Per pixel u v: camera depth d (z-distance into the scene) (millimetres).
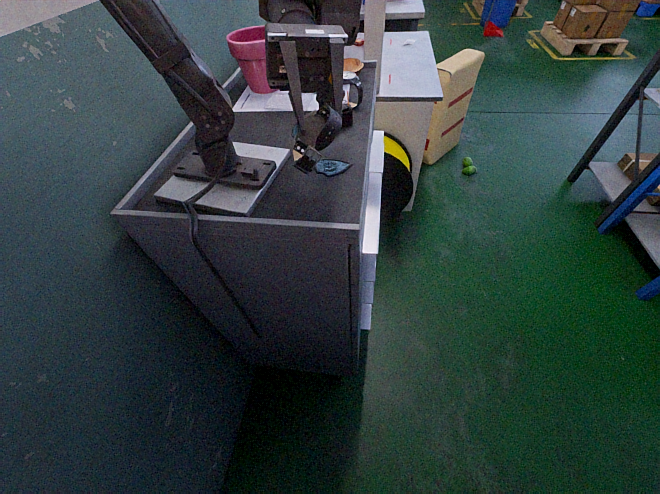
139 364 587
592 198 1787
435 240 1638
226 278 595
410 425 1079
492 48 3492
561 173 1953
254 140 629
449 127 1929
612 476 959
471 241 1620
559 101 2583
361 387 1170
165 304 651
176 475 734
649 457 985
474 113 2523
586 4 3190
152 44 354
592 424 1052
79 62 431
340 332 742
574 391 1123
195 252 532
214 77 436
